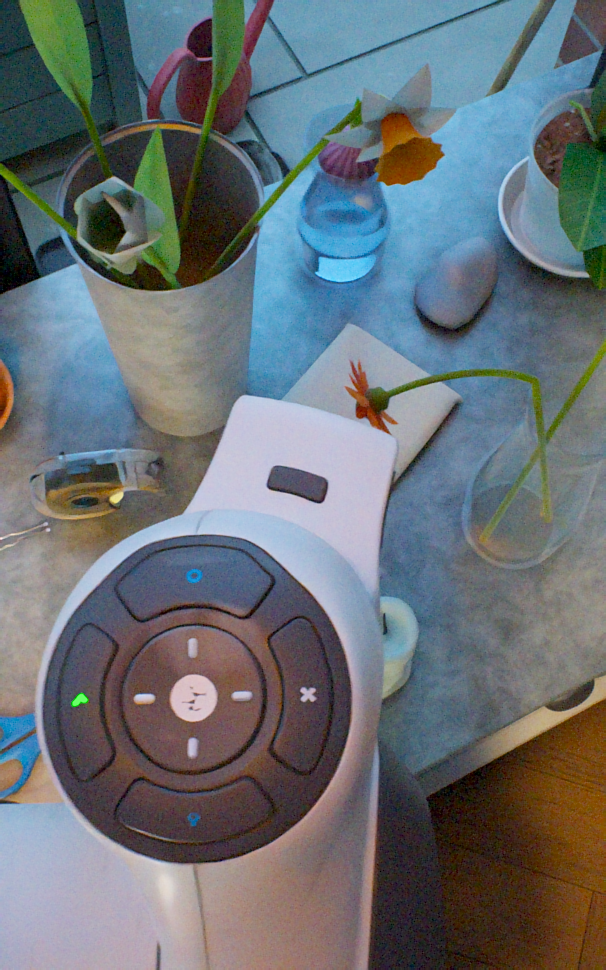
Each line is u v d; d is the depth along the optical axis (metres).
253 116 2.065
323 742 0.228
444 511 0.815
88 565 0.791
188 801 0.225
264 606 0.235
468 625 0.781
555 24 2.176
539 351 0.871
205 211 0.728
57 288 0.884
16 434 0.831
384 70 2.118
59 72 0.607
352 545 0.372
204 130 0.651
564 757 1.607
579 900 1.529
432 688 0.762
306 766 0.227
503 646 0.775
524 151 0.950
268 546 0.247
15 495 0.812
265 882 0.232
